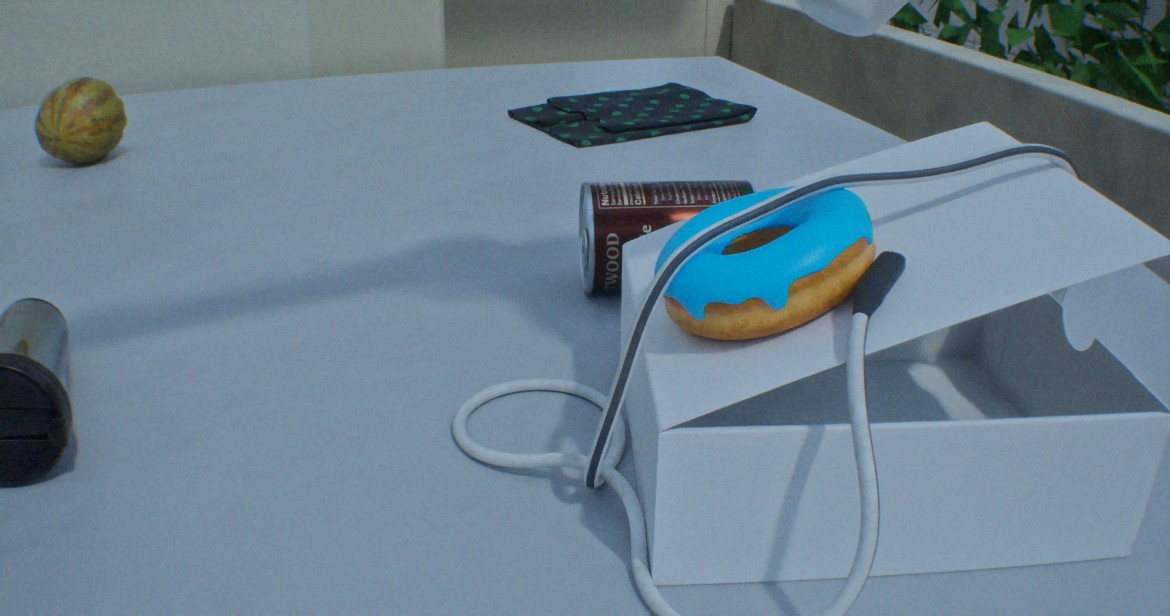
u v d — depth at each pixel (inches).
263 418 20.91
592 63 58.38
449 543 17.13
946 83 85.64
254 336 24.56
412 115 46.20
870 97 98.14
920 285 15.62
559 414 21.21
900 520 15.77
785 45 114.13
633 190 25.92
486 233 31.42
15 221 32.93
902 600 15.69
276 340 24.37
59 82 52.38
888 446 15.16
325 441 20.12
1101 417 15.16
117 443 19.84
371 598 15.76
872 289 15.10
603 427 16.54
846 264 15.44
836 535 15.83
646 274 20.06
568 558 16.79
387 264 29.00
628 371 16.20
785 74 115.12
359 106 48.09
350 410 21.28
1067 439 15.28
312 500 18.22
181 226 32.16
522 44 122.27
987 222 16.75
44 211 33.88
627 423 20.89
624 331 21.68
